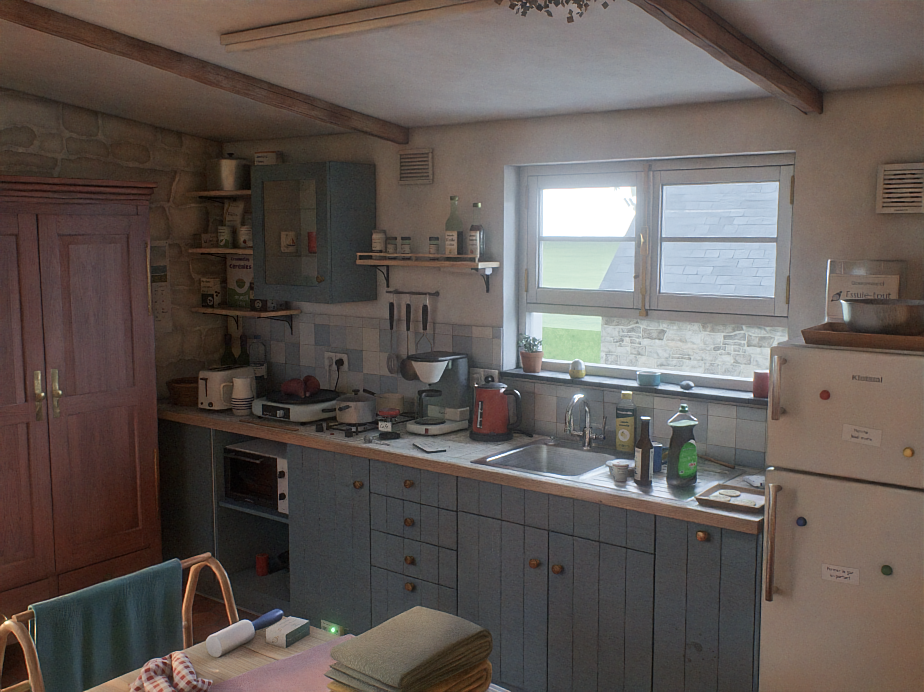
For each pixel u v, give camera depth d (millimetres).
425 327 4277
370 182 4437
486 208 4101
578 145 3803
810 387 2732
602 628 3265
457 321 4255
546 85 3399
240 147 5011
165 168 4835
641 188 3777
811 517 2767
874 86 3113
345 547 3985
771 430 2812
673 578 3085
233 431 4287
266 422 4301
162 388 4915
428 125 4224
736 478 3335
